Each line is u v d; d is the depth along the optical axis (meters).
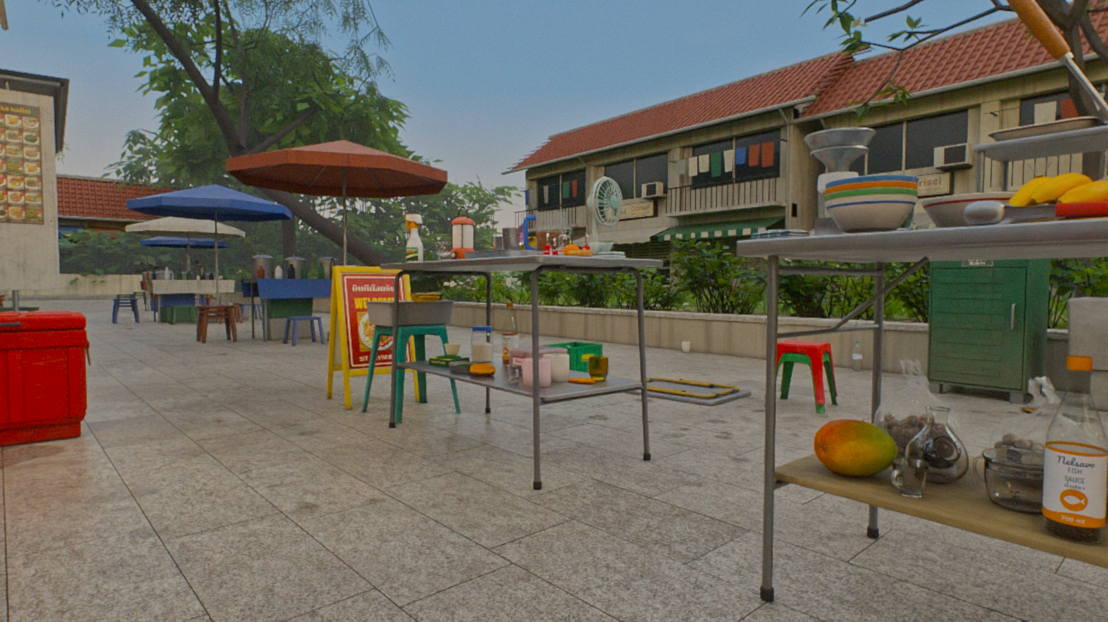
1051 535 0.973
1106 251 1.081
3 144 3.968
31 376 2.513
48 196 4.122
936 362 3.776
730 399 3.523
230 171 6.609
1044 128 1.218
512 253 2.167
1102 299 3.224
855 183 1.120
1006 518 1.044
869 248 1.076
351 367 3.296
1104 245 0.920
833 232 1.347
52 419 2.563
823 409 3.192
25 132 4.034
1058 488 0.956
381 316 3.014
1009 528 1.001
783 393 3.586
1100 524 0.935
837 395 3.387
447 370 2.605
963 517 1.048
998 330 3.524
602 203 2.282
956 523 1.040
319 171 7.830
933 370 3.790
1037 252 1.119
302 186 8.083
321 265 7.386
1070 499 0.944
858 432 1.234
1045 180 1.016
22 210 4.039
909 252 1.129
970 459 1.397
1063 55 1.036
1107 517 1.050
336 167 7.752
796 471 1.304
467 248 2.498
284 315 7.242
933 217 1.220
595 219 2.258
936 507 1.095
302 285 7.181
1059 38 1.035
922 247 1.011
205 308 6.844
